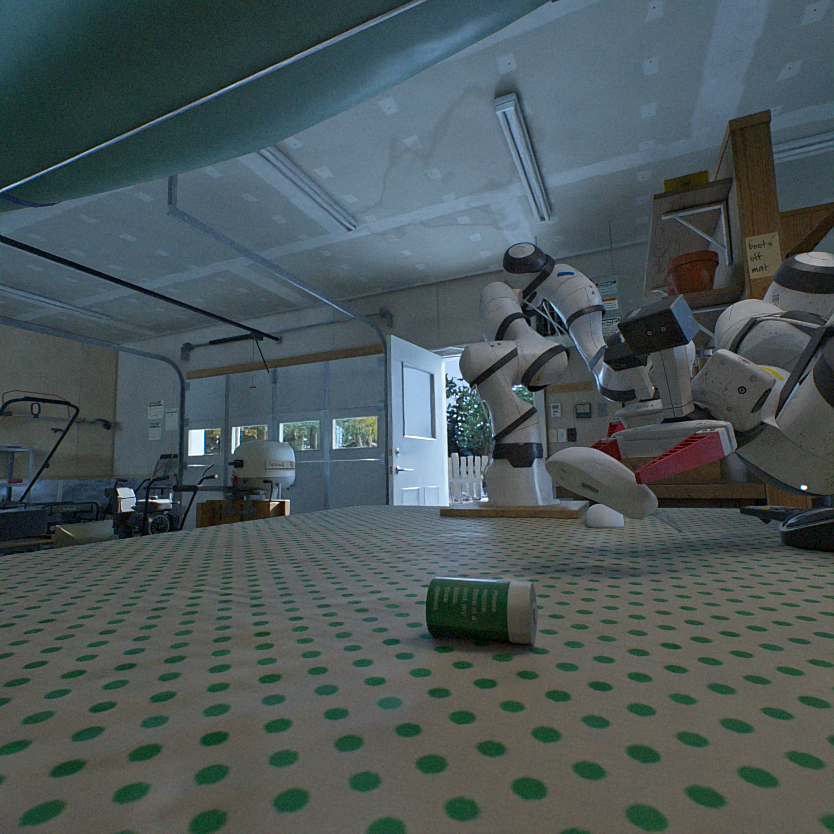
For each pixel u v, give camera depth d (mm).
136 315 5472
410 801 142
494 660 245
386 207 3351
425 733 178
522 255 1235
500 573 450
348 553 580
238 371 5628
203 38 1225
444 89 2324
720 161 1608
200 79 1348
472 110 2464
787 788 144
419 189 3145
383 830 131
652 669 230
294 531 814
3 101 1458
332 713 195
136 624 318
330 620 318
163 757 167
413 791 146
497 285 1267
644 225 3680
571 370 4107
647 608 329
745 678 218
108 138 1575
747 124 1443
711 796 141
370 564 508
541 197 3147
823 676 219
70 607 364
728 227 1561
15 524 3094
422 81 2274
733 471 1748
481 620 262
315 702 205
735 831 128
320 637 285
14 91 1419
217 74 1333
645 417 944
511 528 789
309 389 5124
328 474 4925
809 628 282
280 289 4793
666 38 2073
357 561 527
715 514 940
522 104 2431
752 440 544
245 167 2881
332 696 210
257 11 1159
